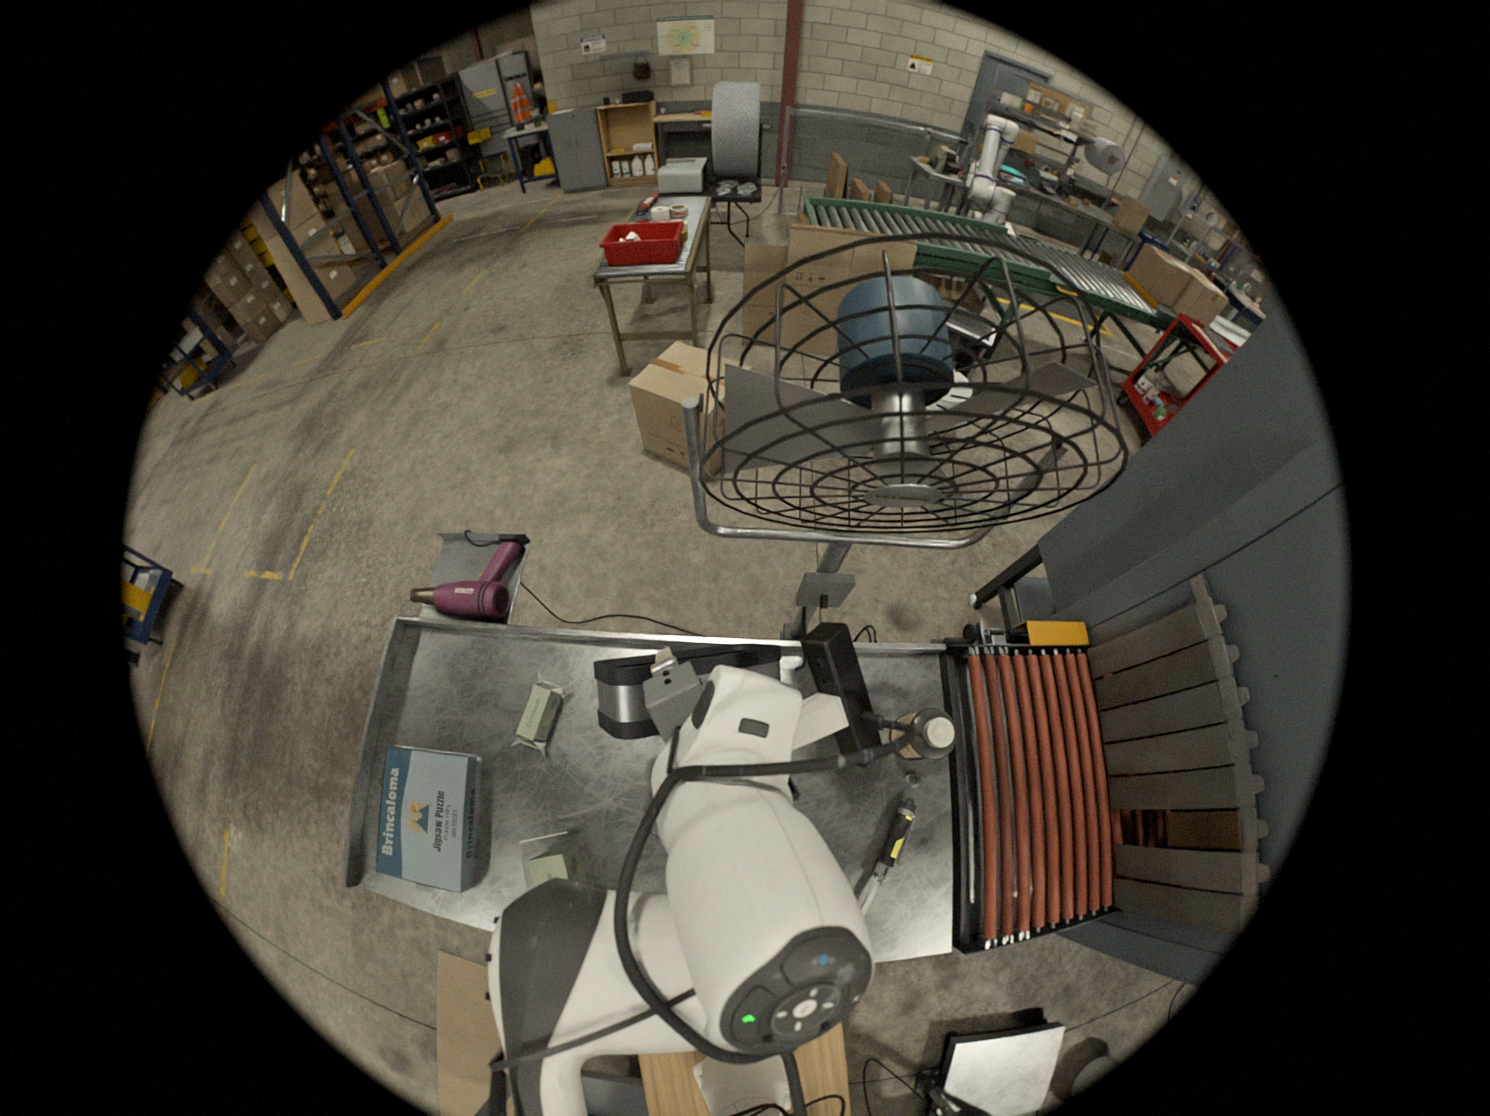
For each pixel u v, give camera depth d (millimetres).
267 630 1537
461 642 781
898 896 600
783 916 130
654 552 1759
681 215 1874
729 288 2718
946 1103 700
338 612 1600
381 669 713
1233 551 438
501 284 2869
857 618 1648
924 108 3071
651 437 1882
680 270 1581
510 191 4346
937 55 2435
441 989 973
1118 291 1877
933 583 1720
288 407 2326
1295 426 371
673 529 1809
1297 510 315
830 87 3025
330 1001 845
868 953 132
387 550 1749
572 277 2847
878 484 1939
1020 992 1001
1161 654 565
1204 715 455
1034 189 2446
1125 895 516
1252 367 439
